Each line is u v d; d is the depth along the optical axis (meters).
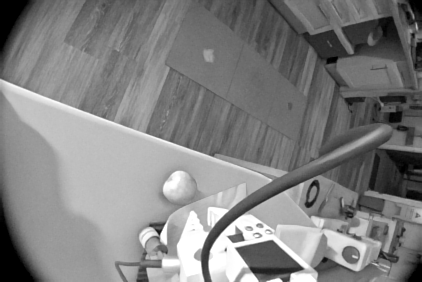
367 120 3.475
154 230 0.289
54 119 0.217
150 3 1.124
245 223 0.155
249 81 1.636
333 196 1.090
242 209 0.057
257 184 0.435
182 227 0.327
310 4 1.541
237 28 1.525
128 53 1.085
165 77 1.225
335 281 1.034
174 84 1.263
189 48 1.297
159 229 0.303
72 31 0.909
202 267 0.082
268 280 0.082
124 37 1.062
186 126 1.337
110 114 1.060
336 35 1.895
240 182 0.404
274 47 1.794
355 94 2.524
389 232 1.974
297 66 2.026
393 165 5.293
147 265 0.130
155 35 1.163
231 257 0.102
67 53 0.909
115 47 1.041
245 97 1.625
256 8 1.627
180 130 1.314
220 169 0.370
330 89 2.493
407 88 2.021
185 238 0.139
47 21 0.834
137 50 1.112
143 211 0.290
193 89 1.346
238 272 0.094
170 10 1.201
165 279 0.315
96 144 0.247
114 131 0.259
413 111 3.471
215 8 1.392
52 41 0.862
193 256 0.120
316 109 2.314
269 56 1.763
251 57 1.629
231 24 1.487
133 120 1.135
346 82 2.410
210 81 1.414
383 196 3.452
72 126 0.229
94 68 0.991
